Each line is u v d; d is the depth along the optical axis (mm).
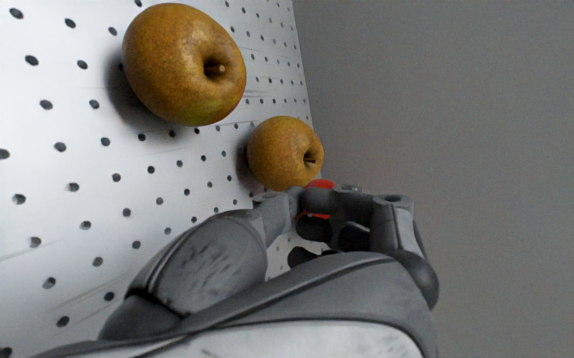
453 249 365
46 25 166
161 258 63
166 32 166
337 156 420
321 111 416
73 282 170
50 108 169
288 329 51
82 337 172
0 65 149
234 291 62
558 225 303
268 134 263
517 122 300
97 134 185
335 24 375
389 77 356
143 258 205
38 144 160
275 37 361
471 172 334
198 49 174
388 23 342
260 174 272
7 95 151
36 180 158
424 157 357
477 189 335
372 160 393
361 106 383
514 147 307
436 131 343
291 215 145
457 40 310
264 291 59
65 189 169
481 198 335
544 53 277
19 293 150
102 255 184
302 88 410
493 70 300
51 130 165
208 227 75
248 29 318
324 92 407
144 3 218
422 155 358
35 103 160
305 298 57
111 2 197
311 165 290
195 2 258
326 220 156
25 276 152
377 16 346
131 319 52
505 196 322
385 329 57
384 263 70
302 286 60
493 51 296
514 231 325
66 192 170
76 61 178
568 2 260
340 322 55
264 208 123
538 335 338
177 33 167
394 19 337
